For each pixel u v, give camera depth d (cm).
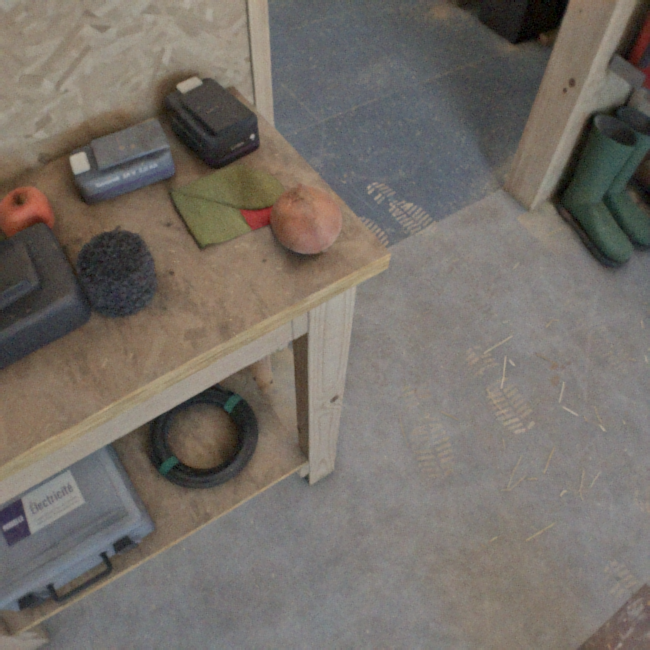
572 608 120.7
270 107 86.0
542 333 157.8
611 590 122.6
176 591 121.6
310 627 118.7
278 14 237.9
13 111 62.2
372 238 64.2
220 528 129.2
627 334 158.3
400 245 172.1
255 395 124.7
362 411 144.9
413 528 130.3
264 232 64.3
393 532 129.7
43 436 51.5
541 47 232.1
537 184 170.9
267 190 66.7
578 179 166.0
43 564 94.7
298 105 204.5
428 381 149.5
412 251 171.1
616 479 136.5
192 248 62.9
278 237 59.2
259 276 61.2
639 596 121.5
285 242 58.8
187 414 122.1
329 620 119.5
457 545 128.3
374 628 118.8
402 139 196.3
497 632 118.3
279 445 119.2
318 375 84.3
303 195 56.8
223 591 122.0
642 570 124.8
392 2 246.1
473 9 246.1
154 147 64.7
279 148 71.3
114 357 55.9
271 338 67.1
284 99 206.2
